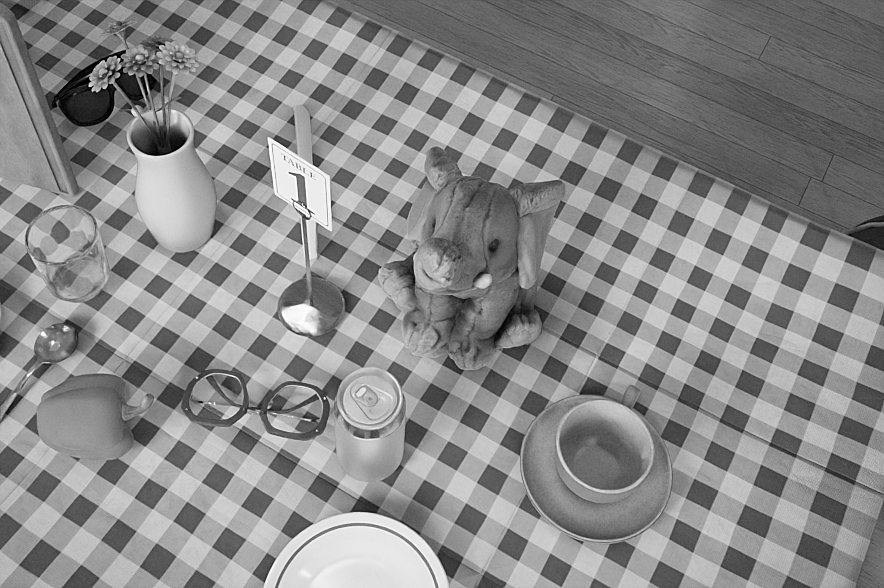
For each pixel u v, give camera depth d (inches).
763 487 41.41
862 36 96.91
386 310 45.62
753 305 46.40
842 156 88.51
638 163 50.20
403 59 53.54
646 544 40.12
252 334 44.68
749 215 48.71
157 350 44.05
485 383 43.79
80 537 39.29
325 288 45.76
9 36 40.12
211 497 40.52
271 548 39.48
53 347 43.94
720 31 96.53
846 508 40.71
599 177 49.88
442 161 41.13
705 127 89.75
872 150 89.03
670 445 42.51
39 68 52.86
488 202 38.70
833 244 47.77
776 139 89.30
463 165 50.29
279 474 41.16
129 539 39.39
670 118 90.18
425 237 39.89
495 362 44.37
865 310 45.94
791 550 39.83
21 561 38.51
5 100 43.62
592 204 49.15
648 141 88.60
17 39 40.42
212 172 49.54
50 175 47.31
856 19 98.18
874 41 96.59
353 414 37.69
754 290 46.80
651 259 47.62
